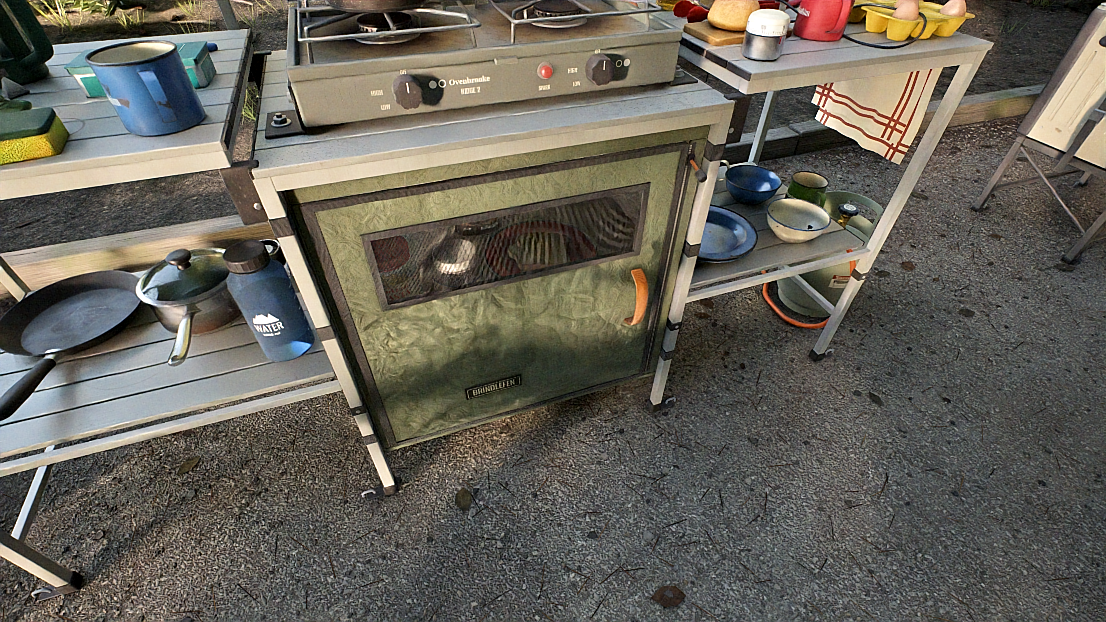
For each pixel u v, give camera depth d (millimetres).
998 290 1717
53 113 574
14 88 679
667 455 1249
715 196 1368
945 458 1248
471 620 983
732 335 1547
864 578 1044
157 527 1109
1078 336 1560
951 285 1734
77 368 913
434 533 1105
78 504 1141
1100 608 1005
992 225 2007
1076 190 2215
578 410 1345
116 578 1032
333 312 816
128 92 561
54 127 565
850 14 884
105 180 579
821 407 1358
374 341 883
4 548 881
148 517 1125
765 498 1170
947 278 1761
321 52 724
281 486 1182
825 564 1064
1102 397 1389
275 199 657
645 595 1018
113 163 567
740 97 803
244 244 824
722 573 1050
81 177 569
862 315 1615
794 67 795
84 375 902
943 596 1020
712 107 789
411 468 1218
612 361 1150
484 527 1116
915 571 1055
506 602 1007
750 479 1199
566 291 955
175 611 990
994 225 2007
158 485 1181
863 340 1540
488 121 733
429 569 1051
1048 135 1779
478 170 743
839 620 988
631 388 1395
